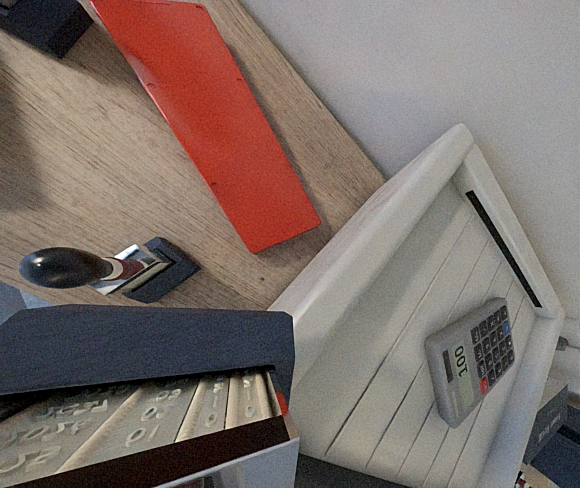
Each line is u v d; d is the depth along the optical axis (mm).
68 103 181
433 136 265
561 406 508
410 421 181
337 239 222
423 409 189
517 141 214
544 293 275
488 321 216
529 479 665
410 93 238
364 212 216
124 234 200
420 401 187
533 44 154
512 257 249
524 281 272
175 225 221
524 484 492
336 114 330
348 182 332
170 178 219
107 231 194
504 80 181
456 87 207
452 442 211
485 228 239
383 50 217
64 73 179
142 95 207
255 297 262
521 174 238
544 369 271
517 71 171
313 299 113
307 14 231
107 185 194
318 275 135
